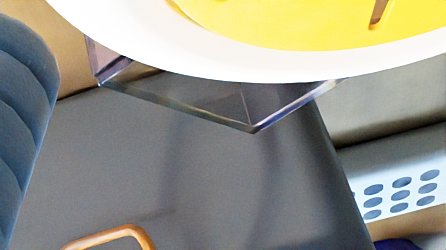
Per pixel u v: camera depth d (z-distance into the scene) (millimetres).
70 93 489
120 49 213
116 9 194
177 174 453
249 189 440
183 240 436
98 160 466
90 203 458
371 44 225
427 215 734
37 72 112
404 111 585
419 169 597
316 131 448
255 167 444
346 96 554
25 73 110
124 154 464
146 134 465
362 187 600
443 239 786
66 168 469
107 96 478
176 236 437
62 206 461
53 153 474
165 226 441
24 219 463
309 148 440
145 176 457
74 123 477
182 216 443
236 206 438
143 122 468
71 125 477
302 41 217
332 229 421
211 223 438
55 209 461
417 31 224
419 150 596
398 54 233
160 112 468
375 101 566
